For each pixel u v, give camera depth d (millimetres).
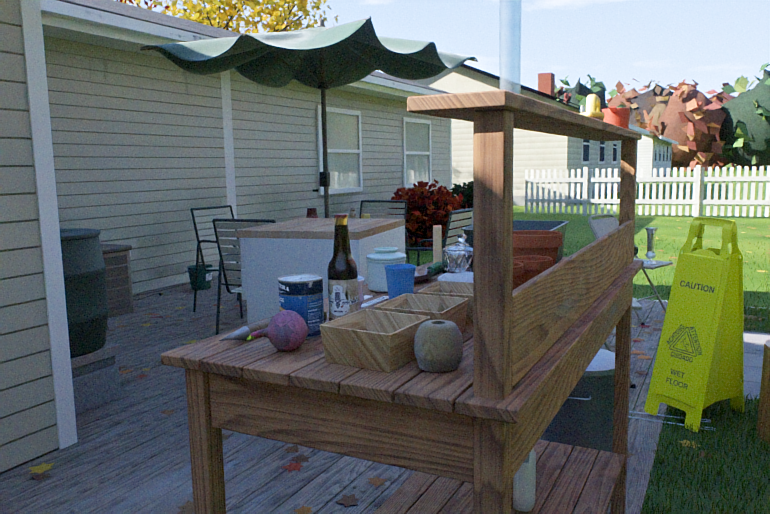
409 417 996
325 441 1076
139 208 6593
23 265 2737
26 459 2789
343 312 1283
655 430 3008
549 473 2097
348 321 1164
